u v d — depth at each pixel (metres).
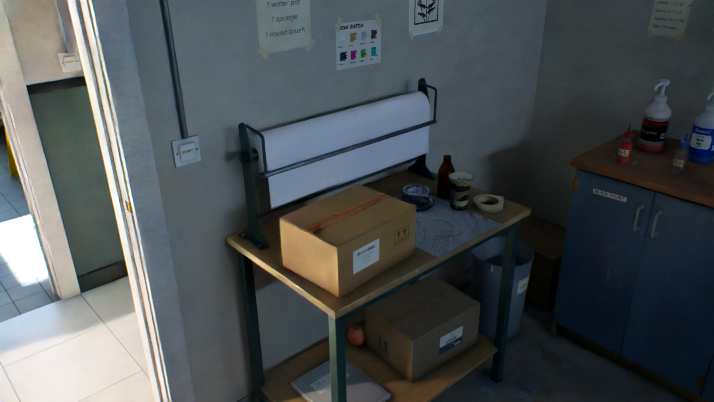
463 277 3.120
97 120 1.717
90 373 2.580
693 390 2.303
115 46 1.553
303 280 1.734
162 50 1.657
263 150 1.771
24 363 2.649
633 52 2.618
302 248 1.699
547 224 3.141
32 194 2.830
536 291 2.955
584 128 2.898
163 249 1.840
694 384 2.292
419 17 2.297
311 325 2.446
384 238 1.724
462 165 2.811
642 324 2.379
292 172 1.895
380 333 2.320
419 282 2.508
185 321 2.007
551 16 2.856
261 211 2.076
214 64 1.776
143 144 1.688
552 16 2.853
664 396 2.416
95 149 2.960
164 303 1.906
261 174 1.896
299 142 1.882
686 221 2.126
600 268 2.446
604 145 2.510
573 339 2.740
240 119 1.898
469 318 2.354
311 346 2.488
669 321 2.290
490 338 2.741
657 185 2.143
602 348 2.635
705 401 2.349
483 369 2.563
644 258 2.288
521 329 2.811
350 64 2.133
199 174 1.861
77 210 2.997
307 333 2.445
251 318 2.098
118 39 1.552
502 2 2.619
